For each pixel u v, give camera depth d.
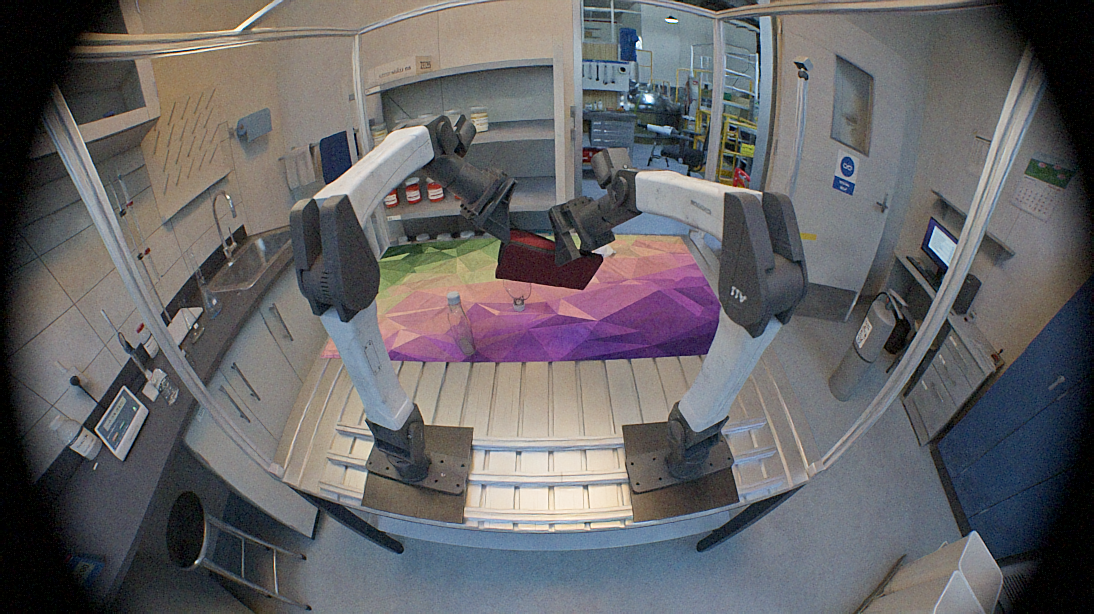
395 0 0.947
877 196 1.258
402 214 1.366
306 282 0.311
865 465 1.040
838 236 1.539
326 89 1.229
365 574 0.872
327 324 0.342
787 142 1.309
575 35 1.167
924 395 0.997
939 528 0.468
